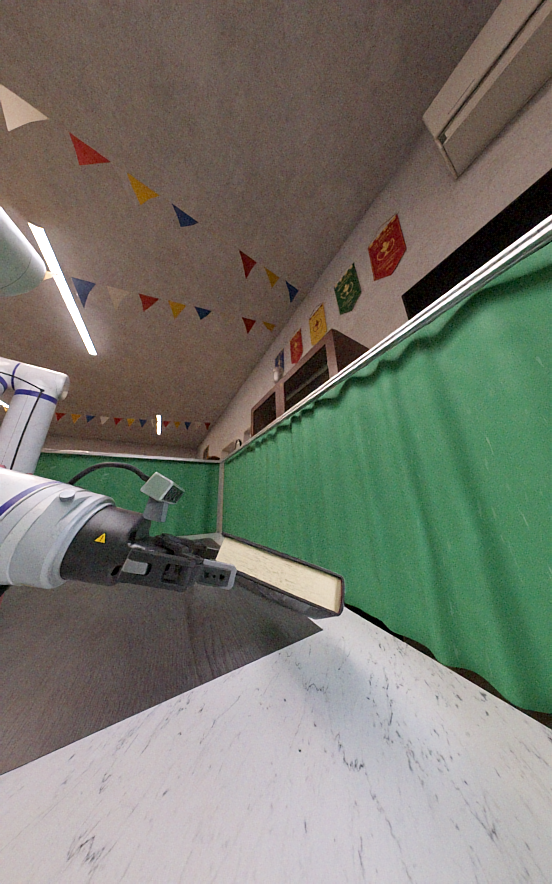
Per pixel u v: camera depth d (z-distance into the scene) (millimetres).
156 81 959
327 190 1314
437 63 935
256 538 950
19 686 279
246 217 1430
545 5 624
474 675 406
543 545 243
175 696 259
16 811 166
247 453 1205
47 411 887
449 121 825
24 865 141
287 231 1511
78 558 184
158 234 1509
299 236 1542
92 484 1298
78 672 300
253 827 154
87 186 1271
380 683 270
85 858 143
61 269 1718
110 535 197
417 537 352
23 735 220
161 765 192
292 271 1779
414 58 923
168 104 1015
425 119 906
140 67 927
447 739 207
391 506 411
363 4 819
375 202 1355
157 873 136
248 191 1310
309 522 651
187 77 952
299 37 875
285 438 832
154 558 175
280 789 174
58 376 920
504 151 798
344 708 239
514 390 272
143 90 979
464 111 788
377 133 1112
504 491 280
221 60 917
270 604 477
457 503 313
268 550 227
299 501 685
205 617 431
